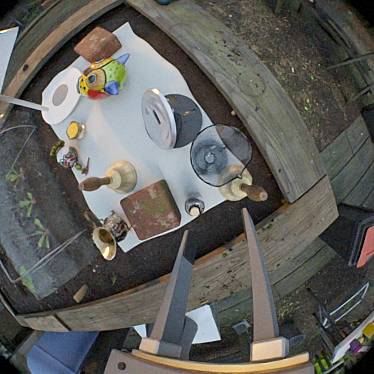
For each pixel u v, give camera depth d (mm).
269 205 379
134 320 376
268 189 373
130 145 379
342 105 785
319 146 858
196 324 548
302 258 964
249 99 286
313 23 663
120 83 297
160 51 344
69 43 340
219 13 761
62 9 503
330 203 298
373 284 721
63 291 469
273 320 55
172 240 406
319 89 792
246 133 360
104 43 286
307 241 313
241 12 738
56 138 393
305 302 1019
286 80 812
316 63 754
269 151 297
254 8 720
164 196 324
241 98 287
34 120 388
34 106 301
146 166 384
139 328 584
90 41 283
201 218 393
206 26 264
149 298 357
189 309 355
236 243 325
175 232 402
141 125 372
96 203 404
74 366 498
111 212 404
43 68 357
